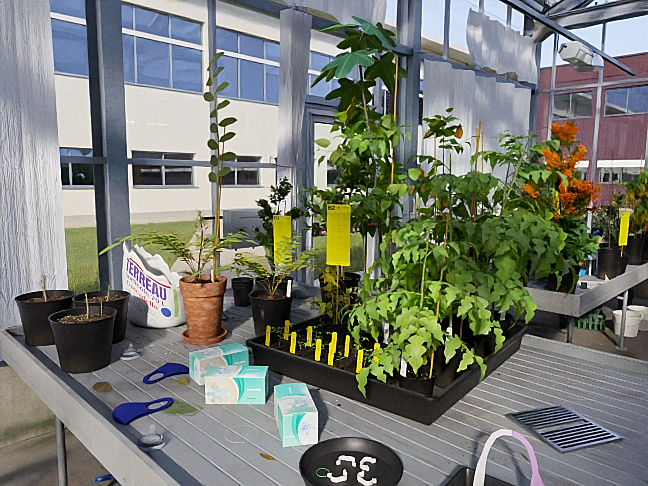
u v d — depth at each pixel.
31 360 1.814
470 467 1.233
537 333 4.755
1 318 2.445
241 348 1.807
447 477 1.190
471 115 5.461
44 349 2.049
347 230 1.990
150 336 2.227
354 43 2.280
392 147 2.061
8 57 2.411
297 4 3.703
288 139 3.614
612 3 5.888
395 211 5.168
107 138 2.813
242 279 2.841
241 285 2.725
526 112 6.479
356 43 2.288
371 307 1.446
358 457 1.266
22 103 2.480
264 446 1.321
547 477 1.194
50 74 2.528
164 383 1.720
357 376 1.424
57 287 2.649
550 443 1.331
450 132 2.162
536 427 1.417
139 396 1.617
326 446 1.285
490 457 1.278
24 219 2.531
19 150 2.488
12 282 2.492
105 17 2.743
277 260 2.496
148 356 1.978
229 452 1.291
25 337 2.103
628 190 4.257
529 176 1.814
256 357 1.866
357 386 1.573
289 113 3.580
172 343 2.126
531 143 6.994
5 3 2.388
